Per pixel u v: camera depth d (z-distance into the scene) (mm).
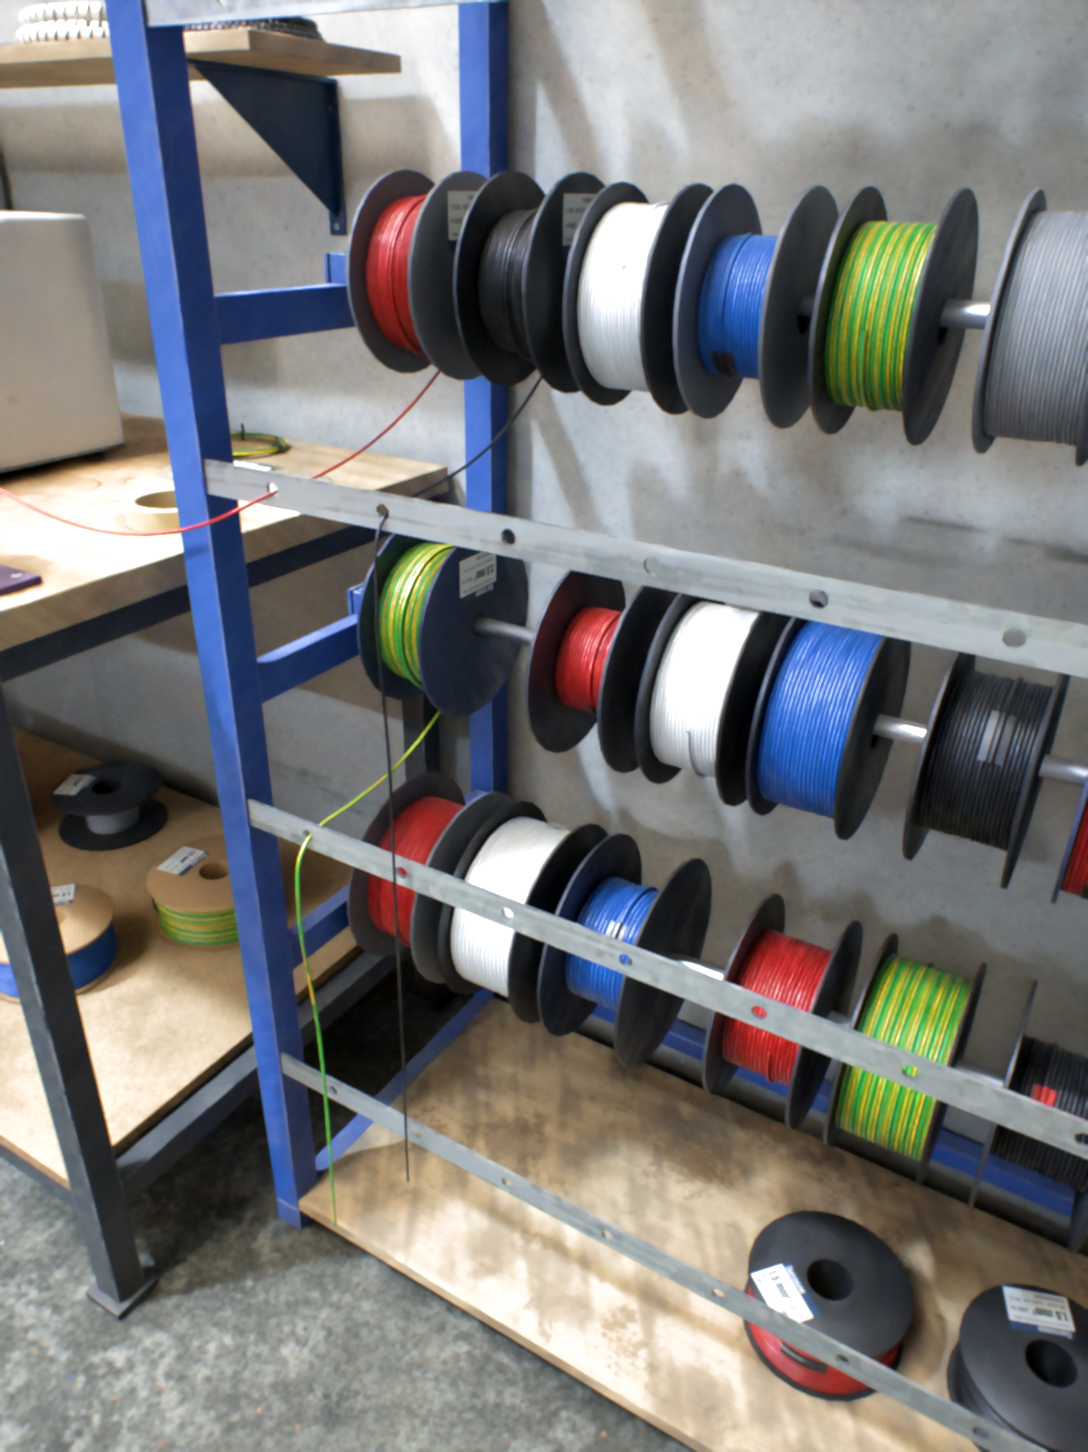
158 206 838
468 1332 1269
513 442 1341
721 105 1062
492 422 1297
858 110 1002
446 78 1201
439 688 1122
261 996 1213
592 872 1194
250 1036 1434
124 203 1527
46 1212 1405
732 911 1449
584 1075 1563
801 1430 1120
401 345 1032
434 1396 1201
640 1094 1532
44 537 1081
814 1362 1134
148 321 1593
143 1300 1297
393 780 1704
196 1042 1413
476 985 1315
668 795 1429
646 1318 1228
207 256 878
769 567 691
